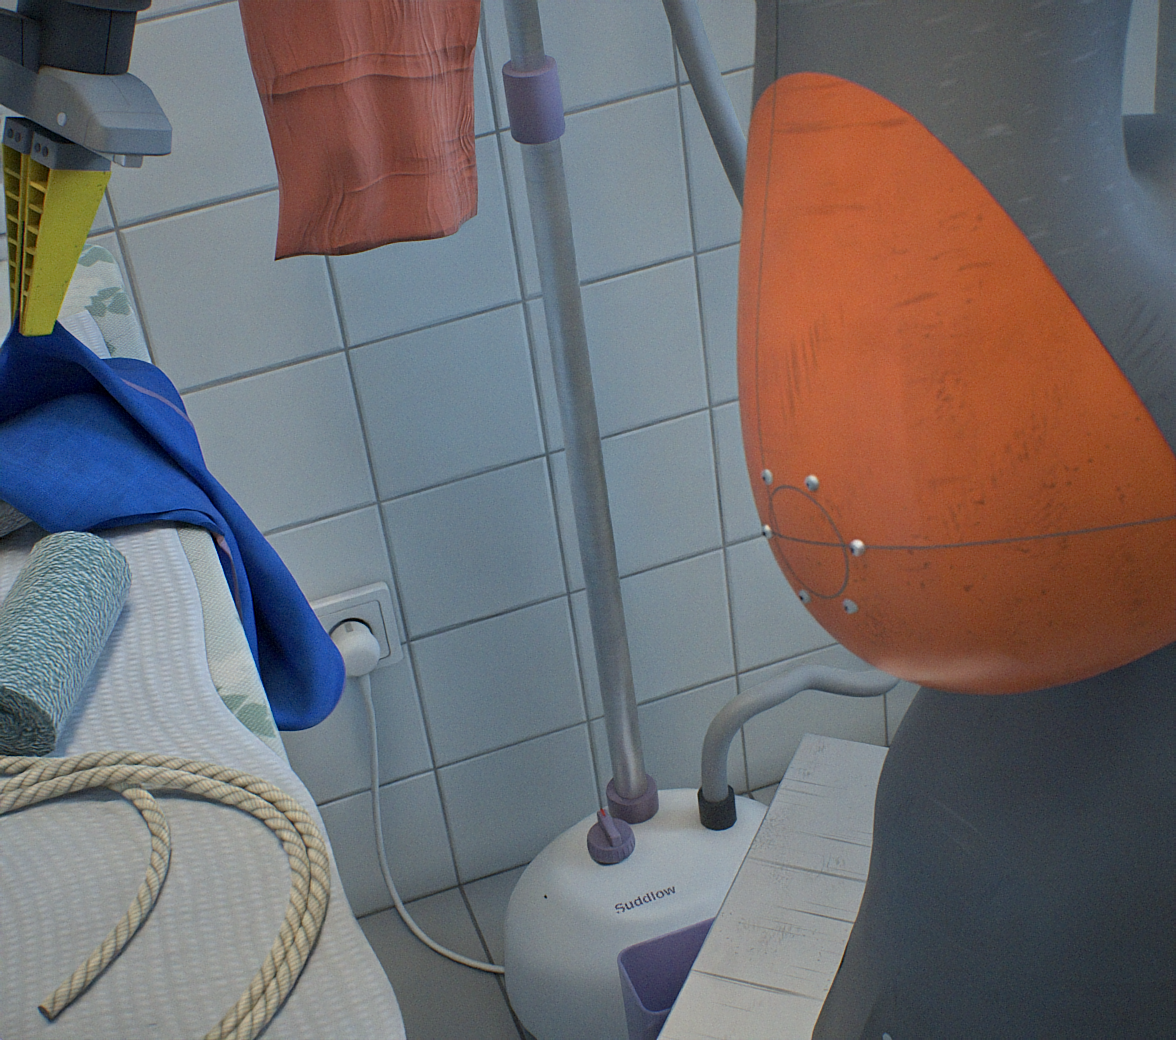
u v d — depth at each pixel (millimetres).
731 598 1987
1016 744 794
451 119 1386
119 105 943
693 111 1707
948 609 654
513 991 1832
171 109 1572
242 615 1048
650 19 1654
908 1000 844
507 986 1852
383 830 2003
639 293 1781
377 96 1350
